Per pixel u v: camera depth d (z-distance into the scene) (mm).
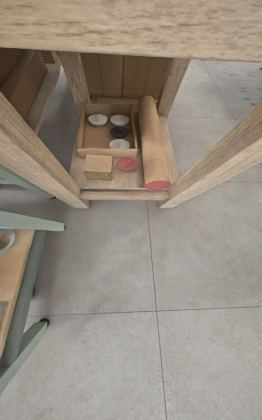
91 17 68
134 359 336
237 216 516
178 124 730
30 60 425
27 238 299
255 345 359
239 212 524
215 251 457
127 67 493
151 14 67
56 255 427
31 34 74
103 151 395
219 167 201
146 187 367
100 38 76
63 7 65
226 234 484
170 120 741
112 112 510
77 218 481
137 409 302
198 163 251
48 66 545
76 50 81
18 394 303
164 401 309
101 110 500
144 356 339
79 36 75
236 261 446
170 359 339
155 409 304
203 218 505
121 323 364
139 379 322
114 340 349
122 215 495
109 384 316
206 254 451
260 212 528
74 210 493
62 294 385
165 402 309
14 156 167
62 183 268
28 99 413
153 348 346
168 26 71
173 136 688
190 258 443
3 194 506
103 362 331
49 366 324
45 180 240
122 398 308
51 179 236
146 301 388
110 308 377
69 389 310
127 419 296
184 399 312
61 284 395
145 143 392
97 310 374
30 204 495
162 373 328
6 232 275
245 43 78
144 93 591
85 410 298
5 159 173
